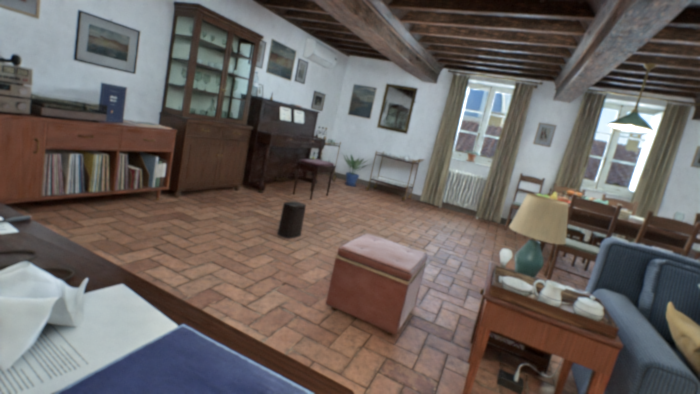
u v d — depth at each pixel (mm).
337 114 7331
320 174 7357
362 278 2048
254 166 4841
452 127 6214
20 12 2550
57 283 475
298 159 5805
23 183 2461
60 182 2700
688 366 1471
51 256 630
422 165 6671
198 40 3568
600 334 1294
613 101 5548
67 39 2859
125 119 3442
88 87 3083
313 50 5680
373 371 1694
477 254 4014
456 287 2933
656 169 5020
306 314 2059
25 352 413
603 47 2666
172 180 3721
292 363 490
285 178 5519
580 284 3721
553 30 3351
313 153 6550
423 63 5368
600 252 1961
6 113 2331
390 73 6830
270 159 5125
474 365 1490
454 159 6395
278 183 5577
